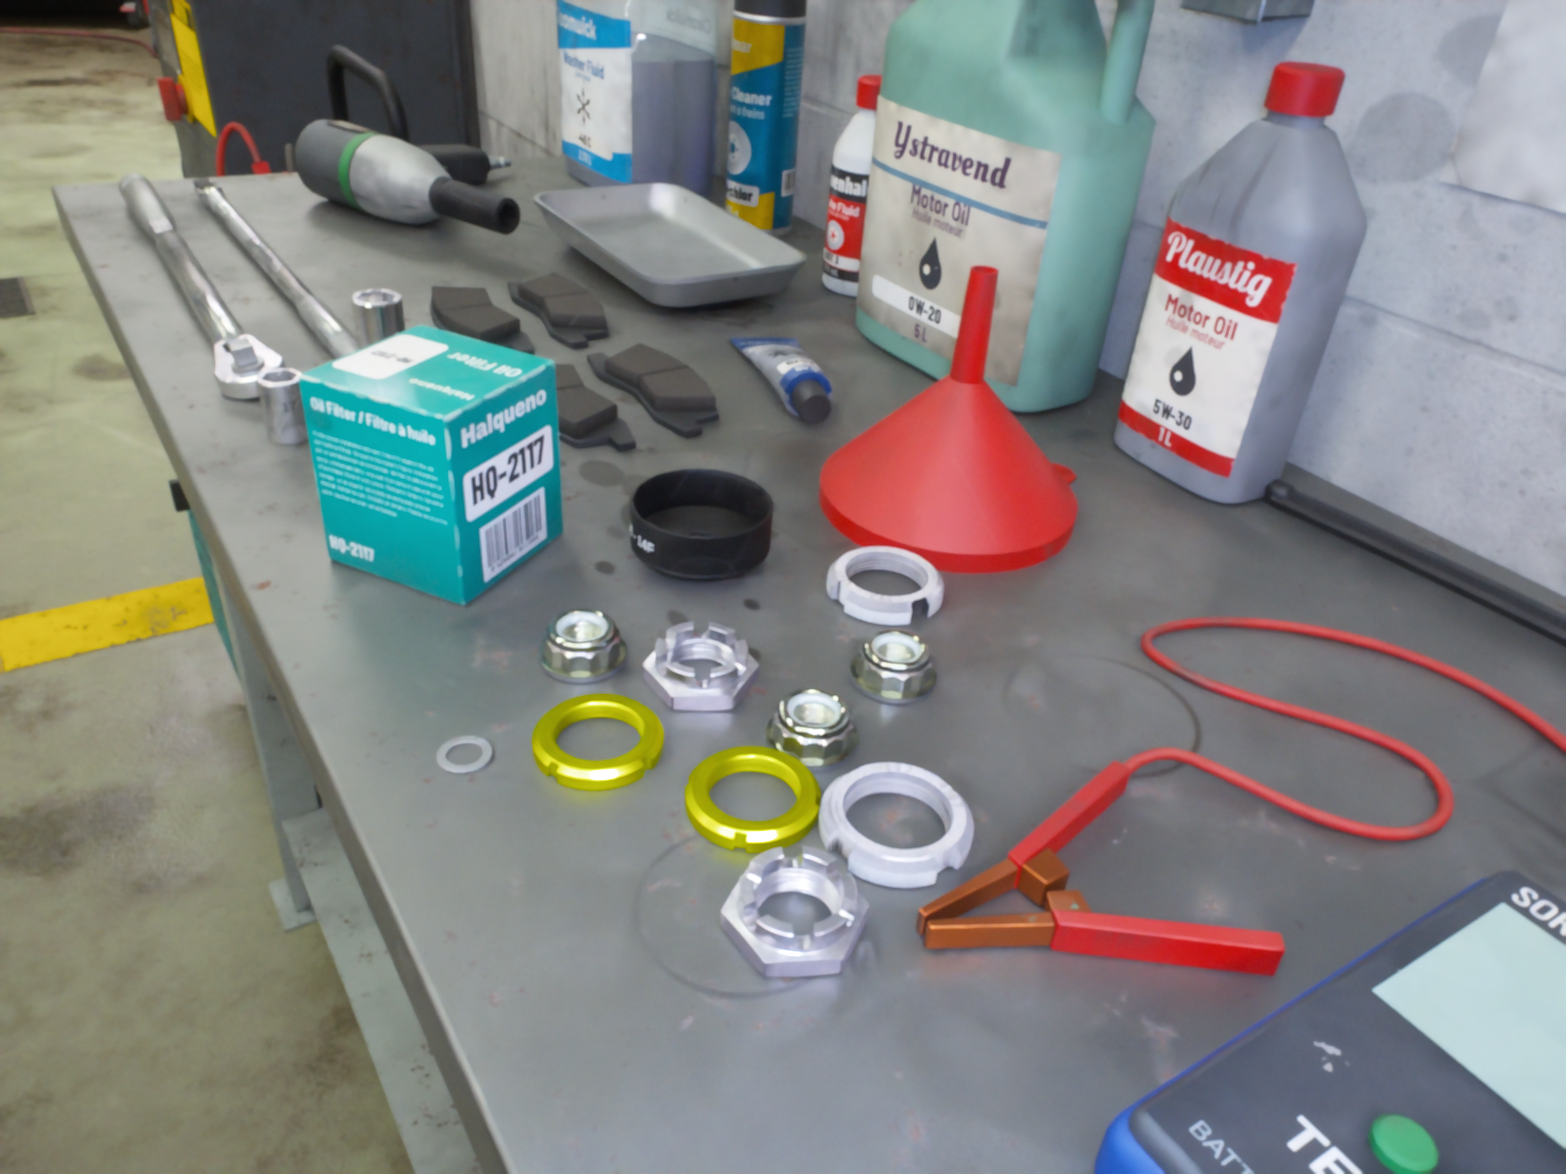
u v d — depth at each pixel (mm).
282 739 1377
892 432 652
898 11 1013
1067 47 740
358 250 988
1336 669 576
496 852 436
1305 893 450
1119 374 904
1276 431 692
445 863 430
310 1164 1255
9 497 2325
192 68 1734
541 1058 367
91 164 4234
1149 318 720
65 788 1684
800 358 786
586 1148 344
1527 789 511
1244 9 694
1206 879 452
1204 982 410
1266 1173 310
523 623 559
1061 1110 365
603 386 796
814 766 484
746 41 1022
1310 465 786
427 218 1030
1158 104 817
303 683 510
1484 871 467
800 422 771
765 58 1024
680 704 510
